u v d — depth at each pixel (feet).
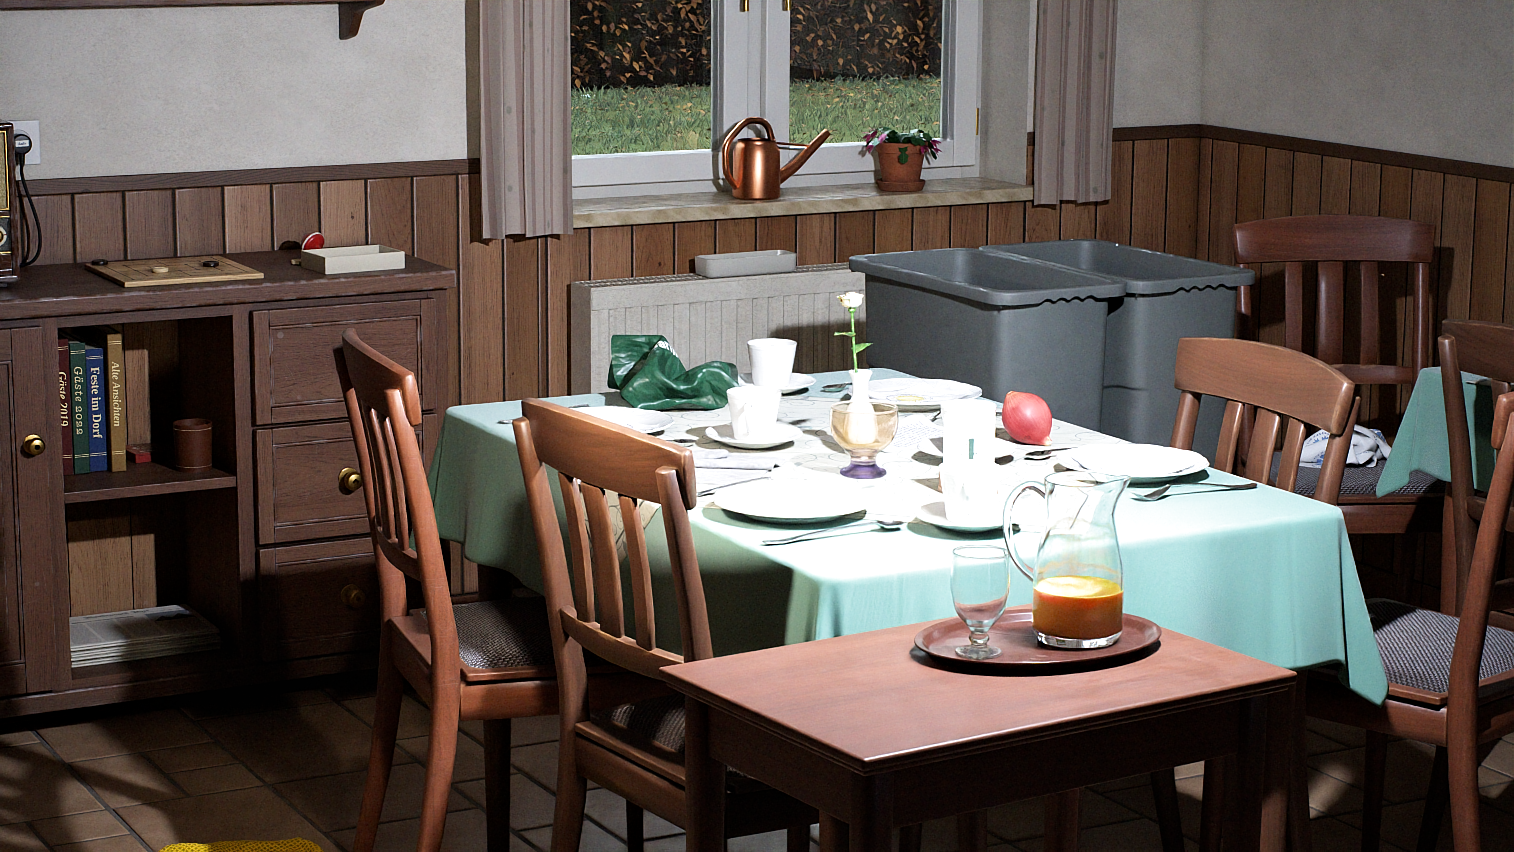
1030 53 21.212
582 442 11.851
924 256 17.478
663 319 19.646
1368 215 18.531
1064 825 11.679
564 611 12.514
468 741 17.345
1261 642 12.437
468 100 19.172
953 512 12.097
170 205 18.312
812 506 12.480
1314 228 18.487
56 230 17.993
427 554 13.243
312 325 17.491
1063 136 21.140
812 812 12.075
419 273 17.746
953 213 21.113
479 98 18.911
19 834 15.667
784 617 11.638
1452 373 14.668
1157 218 21.995
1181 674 10.626
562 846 12.780
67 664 17.195
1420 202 19.920
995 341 16.066
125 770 16.759
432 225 19.184
